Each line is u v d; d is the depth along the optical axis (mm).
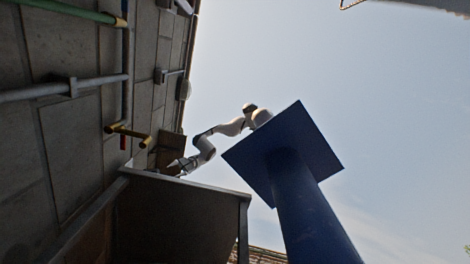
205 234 915
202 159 1161
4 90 315
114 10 564
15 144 385
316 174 692
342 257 288
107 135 686
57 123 470
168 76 1153
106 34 556
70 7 343
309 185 452
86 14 377
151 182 781
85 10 375
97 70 561
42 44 388
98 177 699
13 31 335
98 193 722
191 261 1002
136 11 674
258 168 678
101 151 680
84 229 551
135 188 793
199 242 939
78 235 530
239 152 650
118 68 651
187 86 1373
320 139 632
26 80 377
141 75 822
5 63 335
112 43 591
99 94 595
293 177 483
